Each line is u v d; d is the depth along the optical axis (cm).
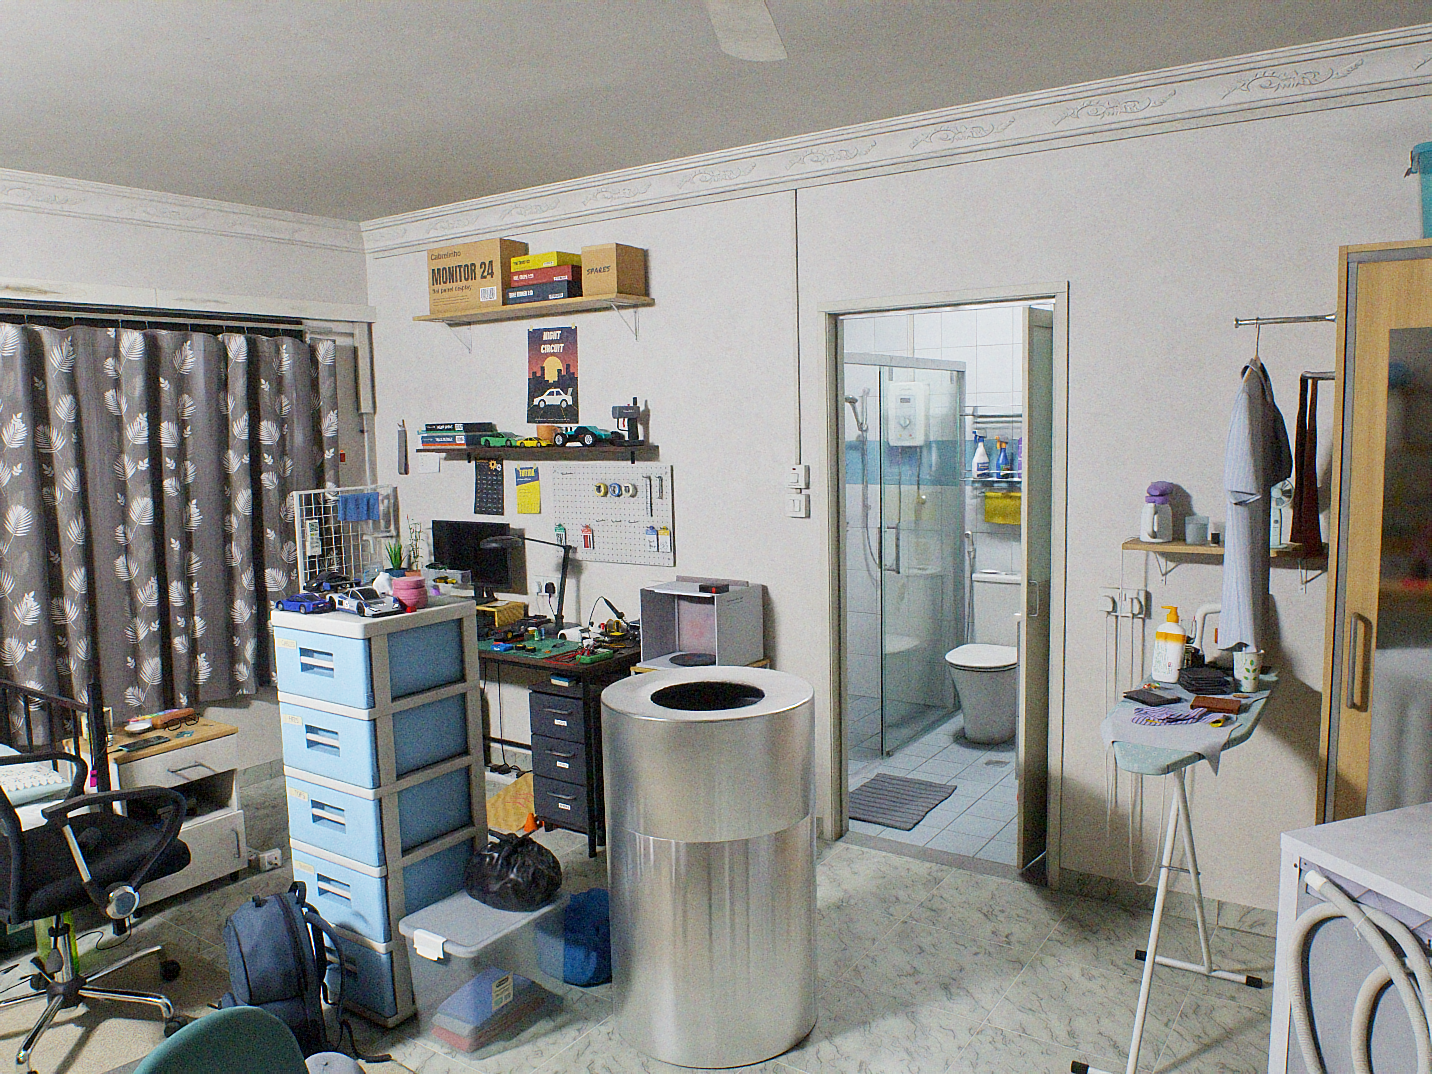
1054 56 295.5
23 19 245.7
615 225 441.4
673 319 430.0
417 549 533.4
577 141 376.7
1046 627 383.2
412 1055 275.9
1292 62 291.0
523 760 505.7
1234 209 311.3
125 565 431.7
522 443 456.6
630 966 274.5
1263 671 309.7
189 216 451.1
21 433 392.0
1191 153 316.2
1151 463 332.7
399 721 286.2
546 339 469.5
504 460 492.2
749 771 260.5
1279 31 276.0
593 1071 268.0
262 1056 148.1
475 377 497.1
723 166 401.5
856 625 624.6
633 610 458.2
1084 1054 269.3
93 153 368.2
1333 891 175.8
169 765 360.1
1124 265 330.7
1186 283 321.1
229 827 379.5
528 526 488.0
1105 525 342.8
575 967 306.5
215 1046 142.4
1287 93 297.9
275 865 395.8
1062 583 351.6
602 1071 267.9
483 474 500.8
